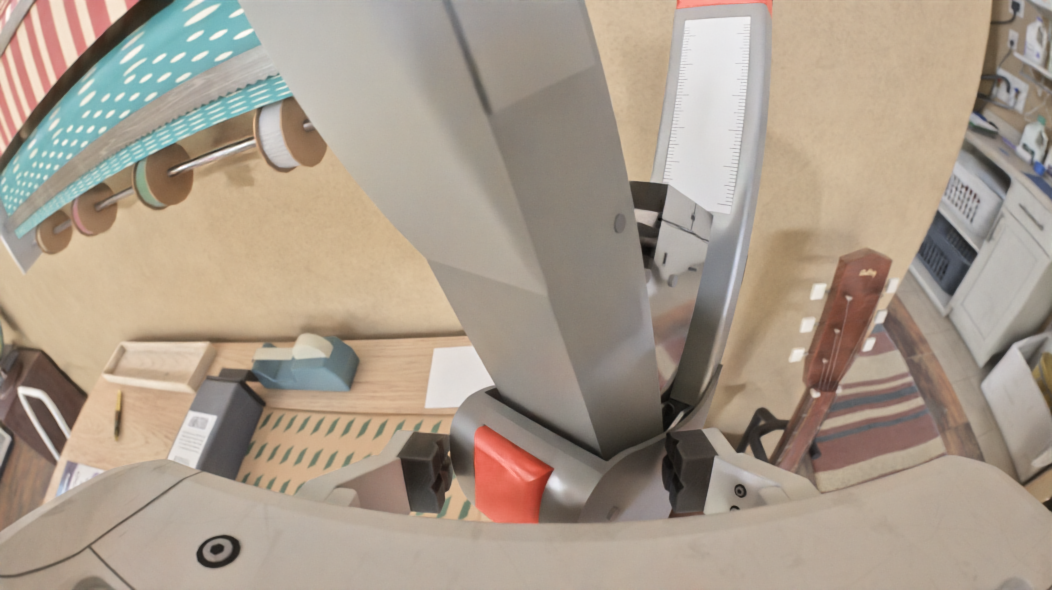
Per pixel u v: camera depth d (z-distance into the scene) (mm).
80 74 249
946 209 1340
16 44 115
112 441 434
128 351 589
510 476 88
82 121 214
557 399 85
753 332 551
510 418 100
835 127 323
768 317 528
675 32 137
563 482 82
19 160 221
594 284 69
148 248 458
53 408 586
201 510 52
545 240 57
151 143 240
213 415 393
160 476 58
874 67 267
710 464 88
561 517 81
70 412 861
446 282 83
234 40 199
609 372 81
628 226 73
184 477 60
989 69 979
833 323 350
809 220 408
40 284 526
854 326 351
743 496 79
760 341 566
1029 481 653
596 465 83
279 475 402
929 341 1319
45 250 318
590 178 61
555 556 51
